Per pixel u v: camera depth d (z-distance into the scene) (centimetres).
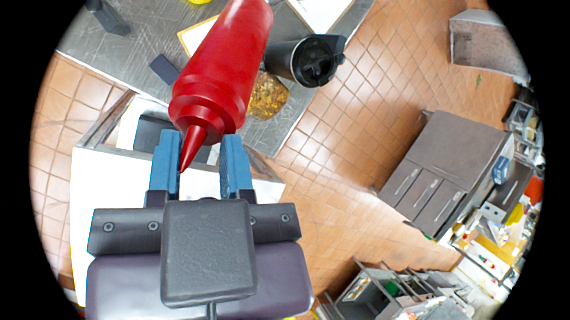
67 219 123.9
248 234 8.2
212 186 60.2
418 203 197.6
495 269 543.4
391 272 329.6
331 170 208.8
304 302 9.4
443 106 247.5
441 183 207.3
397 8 164.3
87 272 7.3
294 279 9.8
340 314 278.5
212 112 14.3
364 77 179.6
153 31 40.3
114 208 8.9
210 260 7.2
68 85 98.3
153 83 44.4
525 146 436.1
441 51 207.6
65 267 133.9
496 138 165.6
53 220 119.3
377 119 206.7
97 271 7.3
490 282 546.2
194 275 6.8
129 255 8.2
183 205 7.9
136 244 8.4
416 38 186.0
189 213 7.8
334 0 52.7
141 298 7.4
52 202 115.4
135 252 8.4
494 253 570.8
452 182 182.0
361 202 253.0
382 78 188.4
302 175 195.5
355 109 189.7
